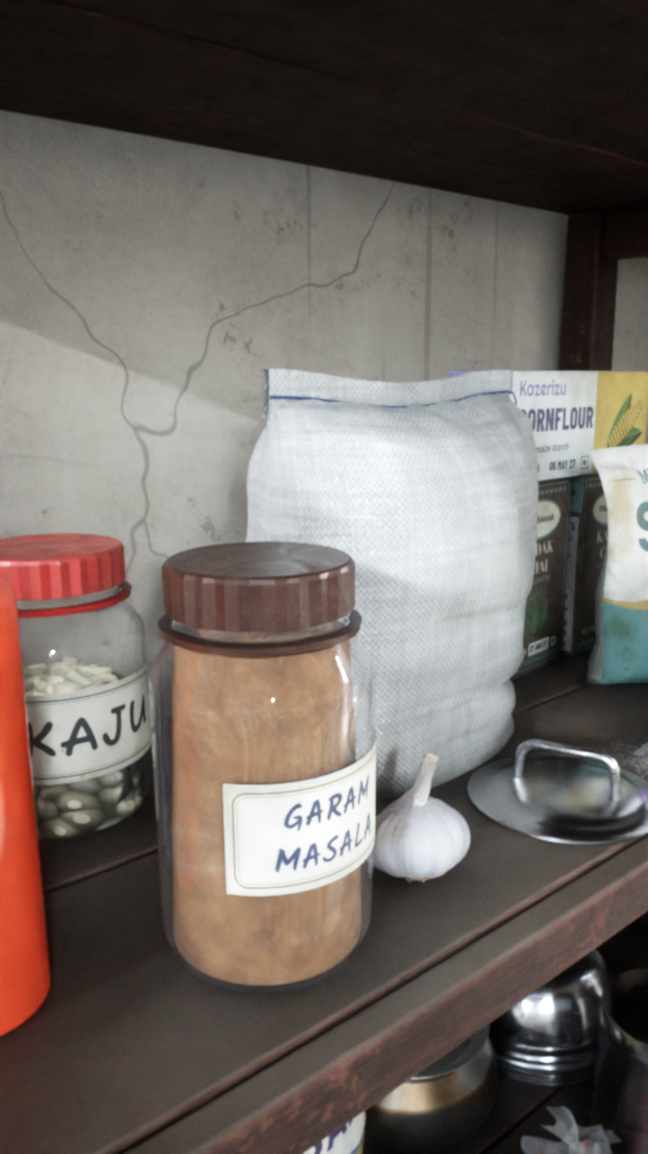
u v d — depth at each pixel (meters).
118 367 0.698
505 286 0.974
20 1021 0.397
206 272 0.734
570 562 0.907
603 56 0.504
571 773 0.635
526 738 0.717
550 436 0.826
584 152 0.723
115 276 0.683
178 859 0.427
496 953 0.450
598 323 1.010
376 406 0.610
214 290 0.741
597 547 0.916
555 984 0.962
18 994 0.394
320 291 0.812
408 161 0.753
